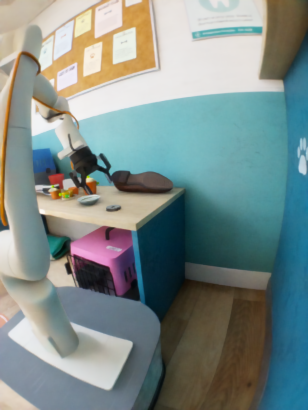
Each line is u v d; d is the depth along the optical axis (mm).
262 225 798
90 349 364
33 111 1341
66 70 1060
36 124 1356
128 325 456
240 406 285
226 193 844
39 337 315
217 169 836
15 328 388
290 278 494
